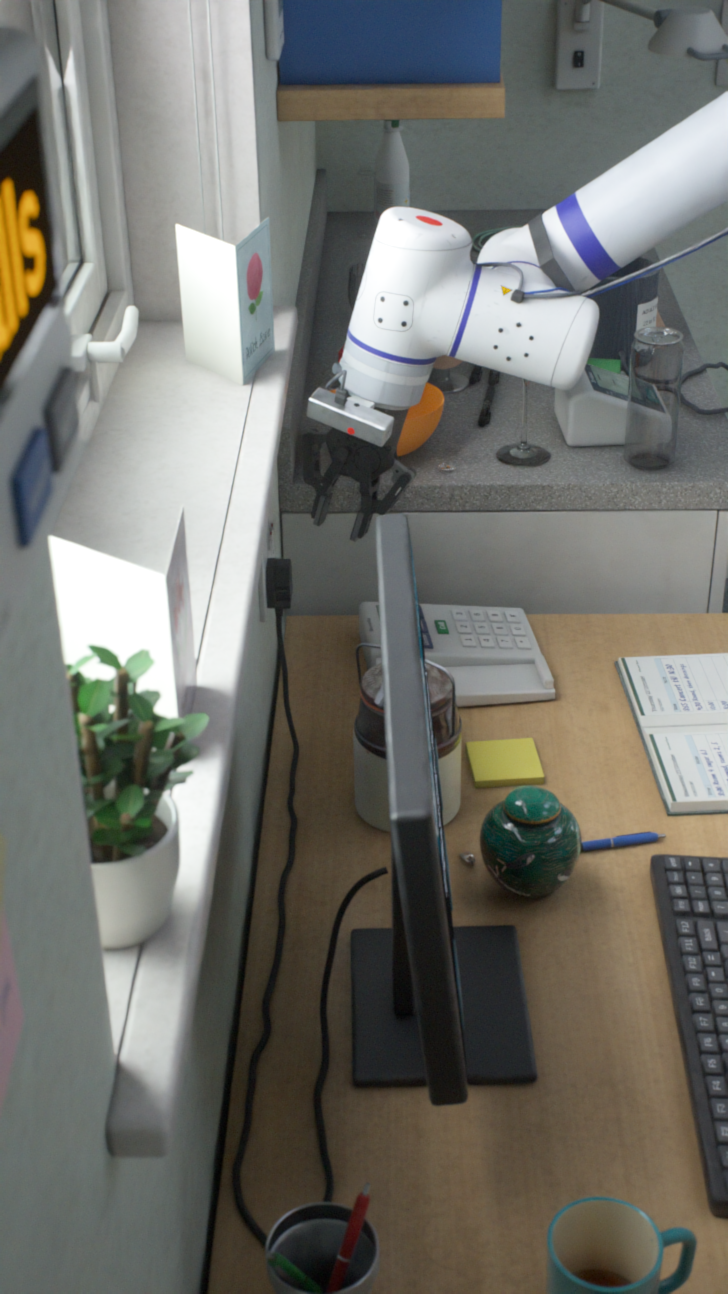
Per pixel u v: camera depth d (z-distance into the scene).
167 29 1.761
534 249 1.823
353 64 2.106
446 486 2.097
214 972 1.381
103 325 1.769
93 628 1.146
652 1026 1.491
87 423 1.630
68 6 1.659
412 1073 1.432
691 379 2.379
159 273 1.899
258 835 1.801
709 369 3.274
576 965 1.562
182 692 1.159
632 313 2.364
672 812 1.759
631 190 1.792
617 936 1.596
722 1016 1.471
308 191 2.821
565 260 1.831
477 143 3.058
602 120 3.031
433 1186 1.341
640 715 1.905
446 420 2.269
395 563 1.429
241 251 1.693
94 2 1.708
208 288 1.737
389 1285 1.261
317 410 1.756
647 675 1.978
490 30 2.078
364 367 1.769
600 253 1.824
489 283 1.734
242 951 1.619
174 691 1.124
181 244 1.748
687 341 2.508
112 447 1.622
